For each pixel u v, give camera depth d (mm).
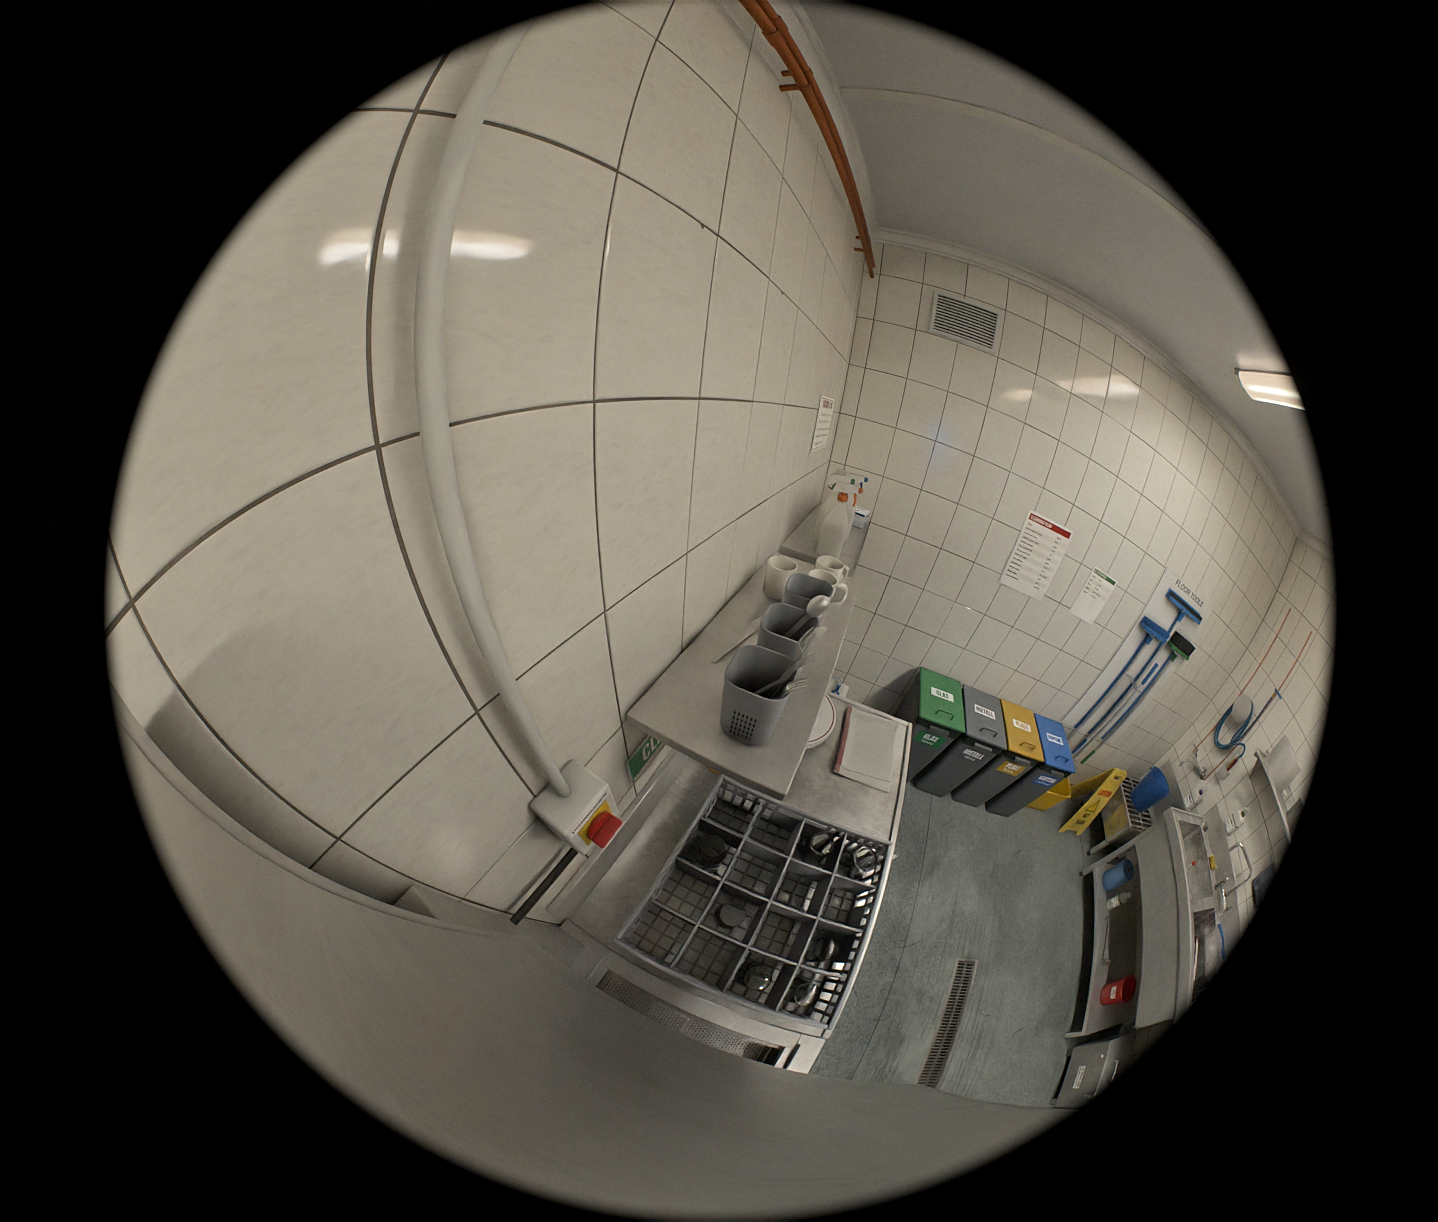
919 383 1171
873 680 2071
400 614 177
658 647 595
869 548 1692
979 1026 459
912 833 1533
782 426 769
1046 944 709
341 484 110
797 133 215
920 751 1618
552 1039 82
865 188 529
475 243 100
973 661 1665
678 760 900
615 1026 149
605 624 432
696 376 394
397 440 136
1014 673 1550
